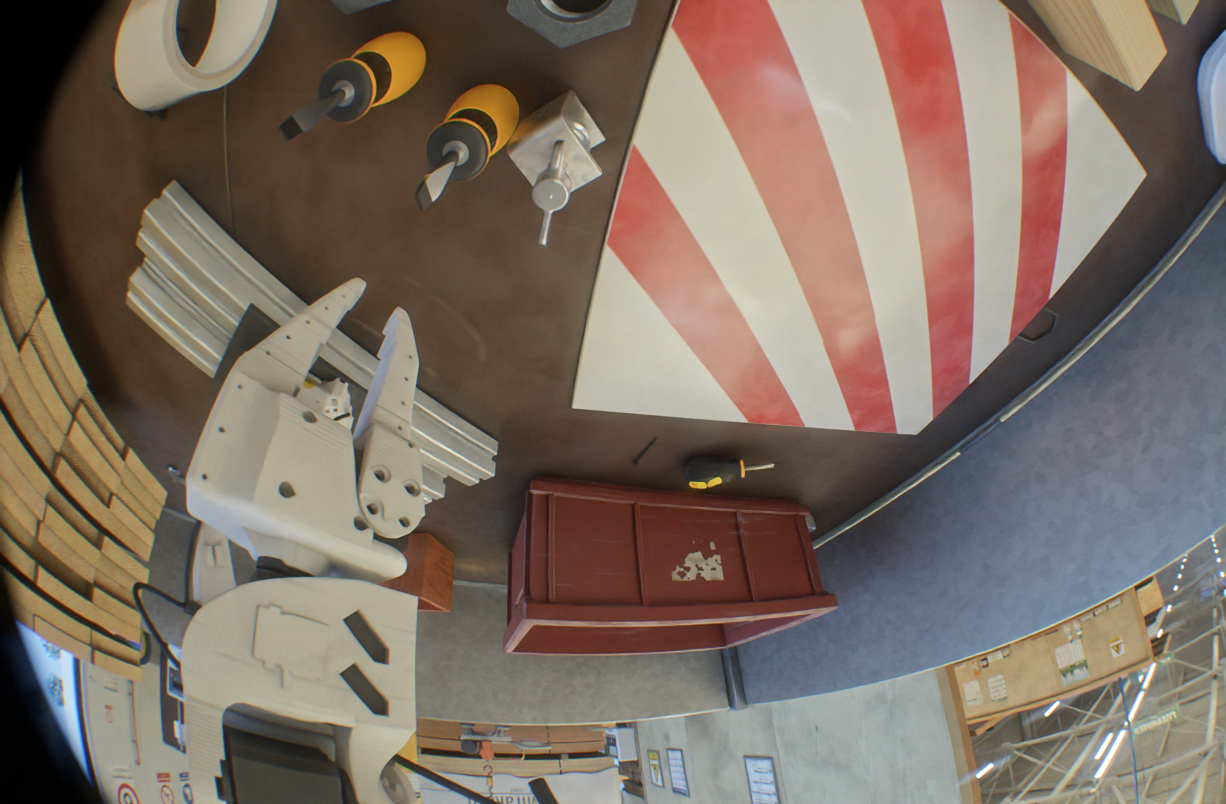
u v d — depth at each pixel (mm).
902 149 235
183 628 372
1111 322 405
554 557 437
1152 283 353
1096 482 395
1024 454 496
